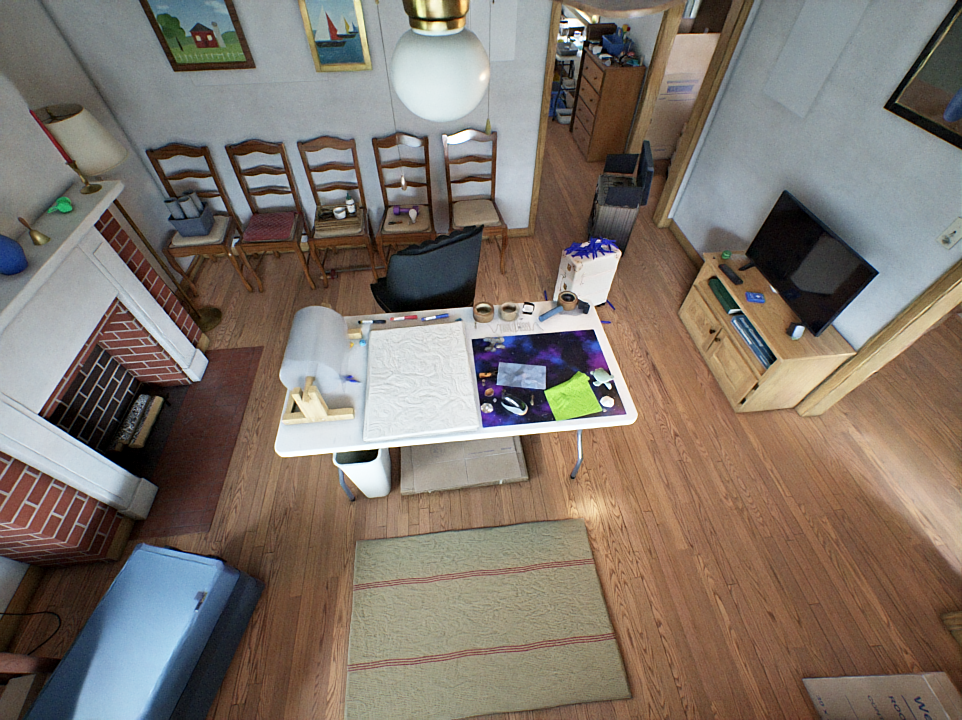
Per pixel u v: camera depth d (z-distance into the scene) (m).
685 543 2.113
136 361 2.549
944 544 2.101
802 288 2.244
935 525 2.160
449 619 1.906
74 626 1.905
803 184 2.435
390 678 1.771
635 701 1.722
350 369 1.911
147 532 2.164
